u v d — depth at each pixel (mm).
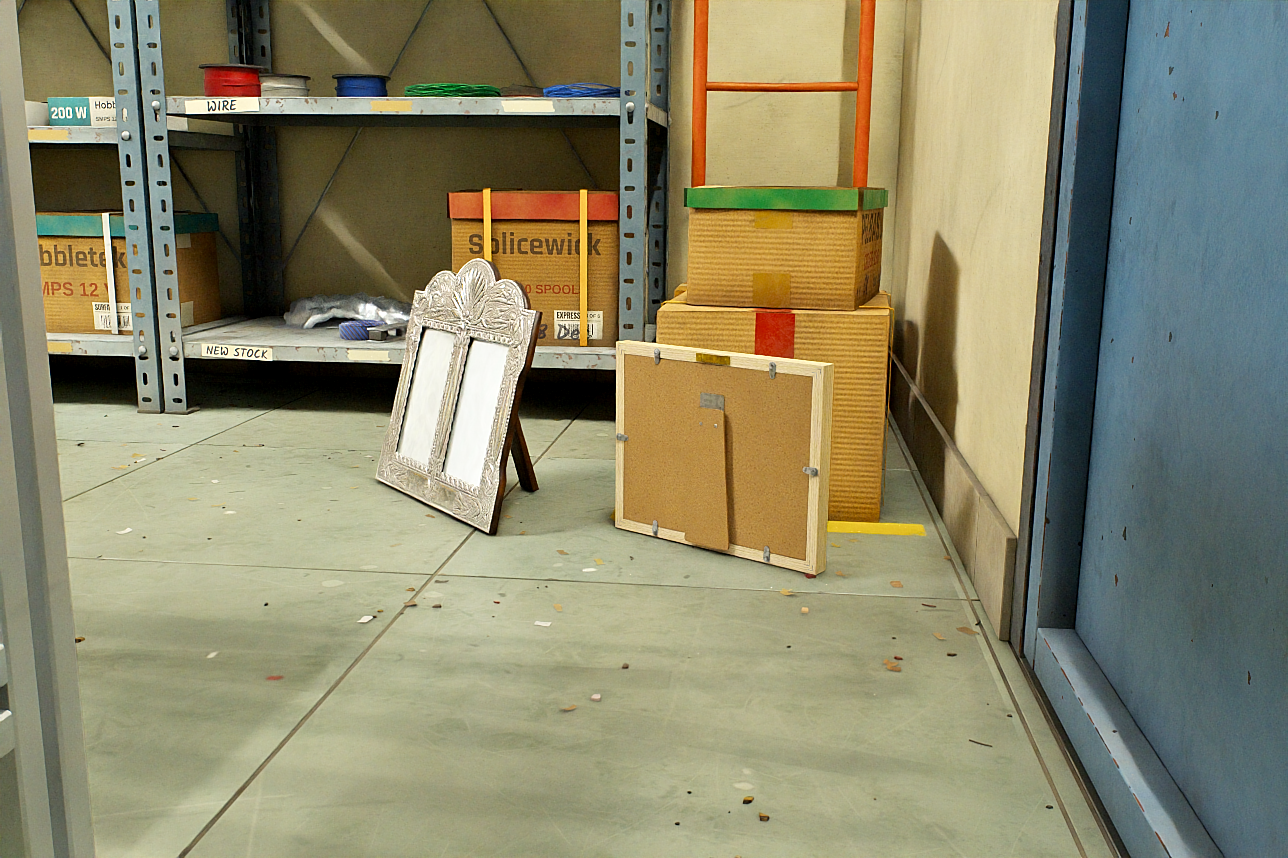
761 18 2283
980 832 763
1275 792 585
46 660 516
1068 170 919
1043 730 907
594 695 955
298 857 727
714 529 1326
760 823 771
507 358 1410
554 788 813
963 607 1172
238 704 938
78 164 2495
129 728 895
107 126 2102
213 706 934
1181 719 720
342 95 2218
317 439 1904
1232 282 662
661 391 1352
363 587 1211
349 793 803
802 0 2268
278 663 1018
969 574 1258
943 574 1271
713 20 2293
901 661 1037
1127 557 840
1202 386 703
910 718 926
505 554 1324
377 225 2449
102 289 2149
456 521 1451
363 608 1152
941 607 1171
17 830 500
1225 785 648
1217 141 692
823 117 2306
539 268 2044
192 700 944
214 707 932
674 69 2320
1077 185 908
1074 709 853
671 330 1458
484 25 2344
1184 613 721
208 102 1980
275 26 2391
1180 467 737
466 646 1060
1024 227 1079
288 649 1049
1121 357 871
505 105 1927
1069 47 941
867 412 1433
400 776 827
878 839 753
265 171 2437
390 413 2124
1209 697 676
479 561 1299
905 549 1358
